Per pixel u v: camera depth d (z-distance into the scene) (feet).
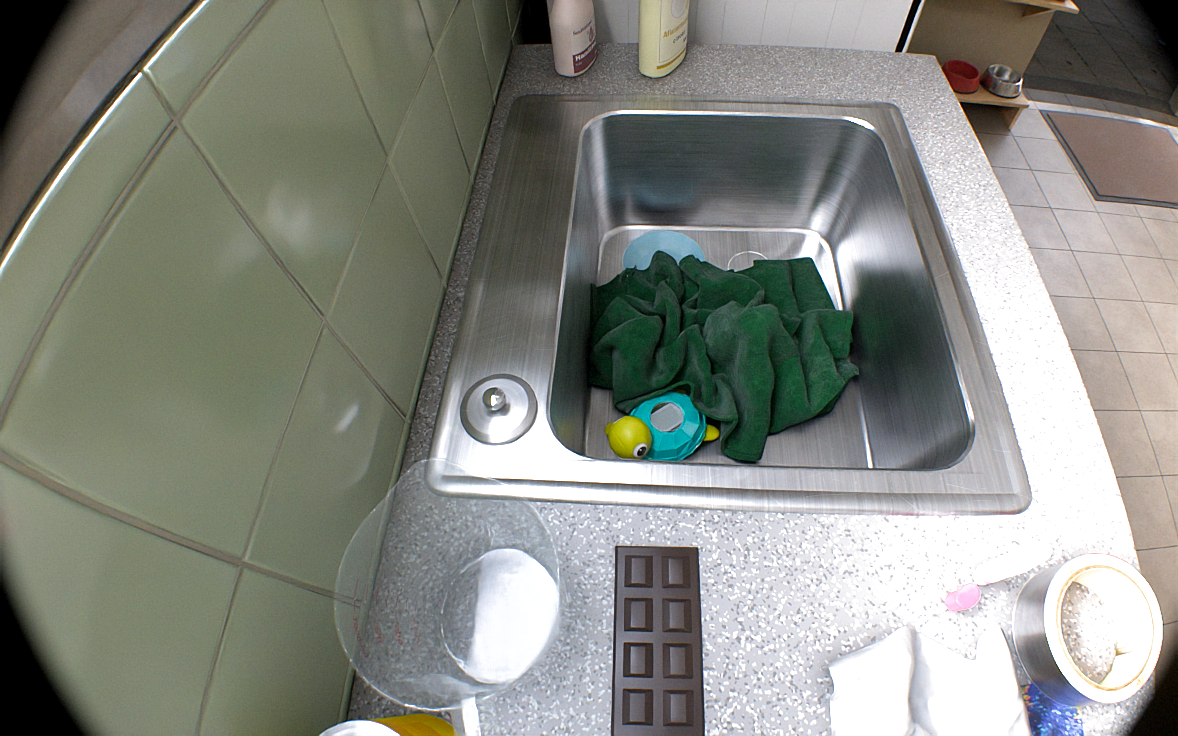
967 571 1.322
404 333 1.545
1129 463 4.382
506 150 2.183
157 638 0.693
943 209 1.956
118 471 0.644
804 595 1.320
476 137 2.133
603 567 1.376
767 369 2.062
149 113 0.664
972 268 1.812
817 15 2.524
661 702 1.204
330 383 1.173
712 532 1.409
